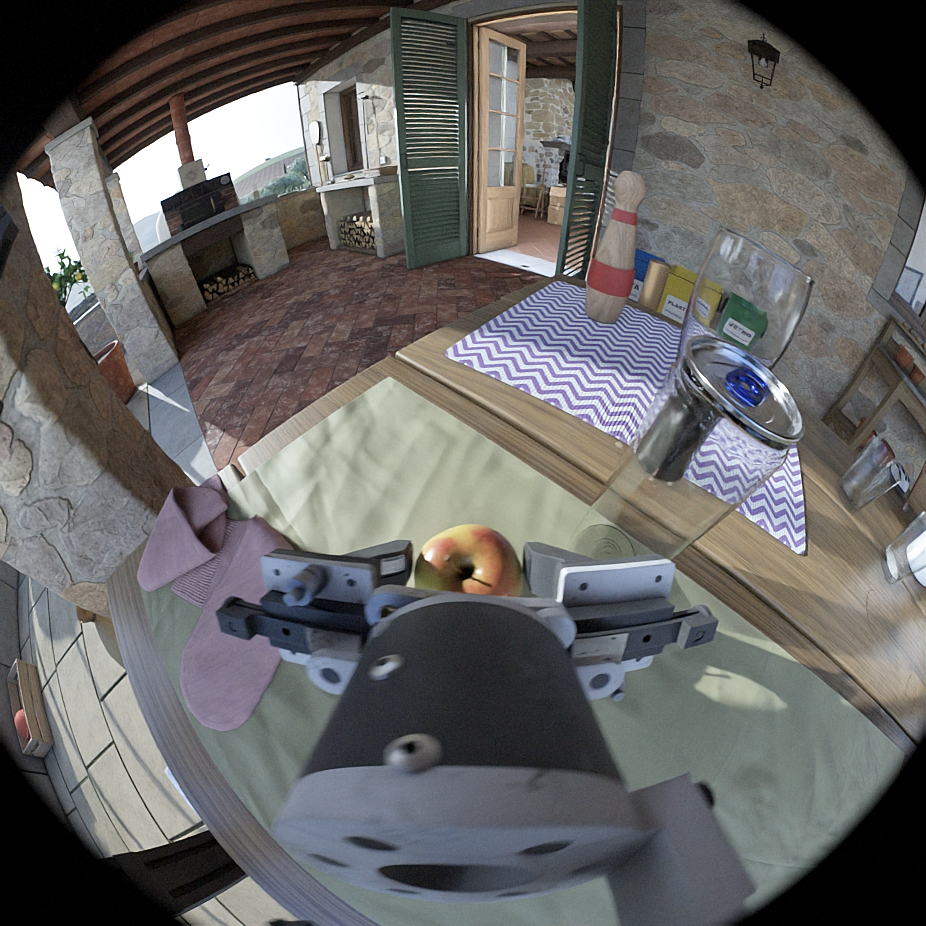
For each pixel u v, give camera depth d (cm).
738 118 56.0
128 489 35.2
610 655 6.9
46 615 55.6
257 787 10.0
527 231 371.8
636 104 92.1
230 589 18.0
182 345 205.9
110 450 33.4
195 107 112.9
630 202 26.3
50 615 57.0
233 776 10.0
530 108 410.8
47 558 21.0
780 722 10.0
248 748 11.6
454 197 222.2
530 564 14.8
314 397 146.3
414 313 197.2
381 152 240.0
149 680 12.7
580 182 127.4
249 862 5.5
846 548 17.4
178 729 11.1
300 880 5.6
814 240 73.7
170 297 212.9
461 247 265.3
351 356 167.1
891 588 11.9
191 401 152.5
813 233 71.5
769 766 7.9
